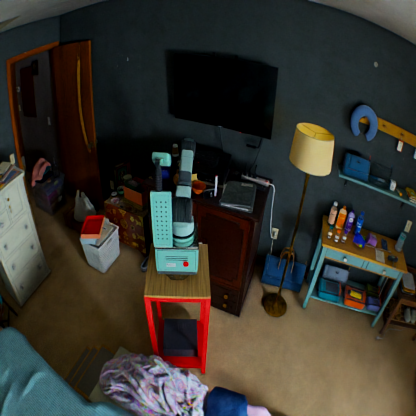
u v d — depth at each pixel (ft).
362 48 5.639
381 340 7.307
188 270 5.242
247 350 7.431
